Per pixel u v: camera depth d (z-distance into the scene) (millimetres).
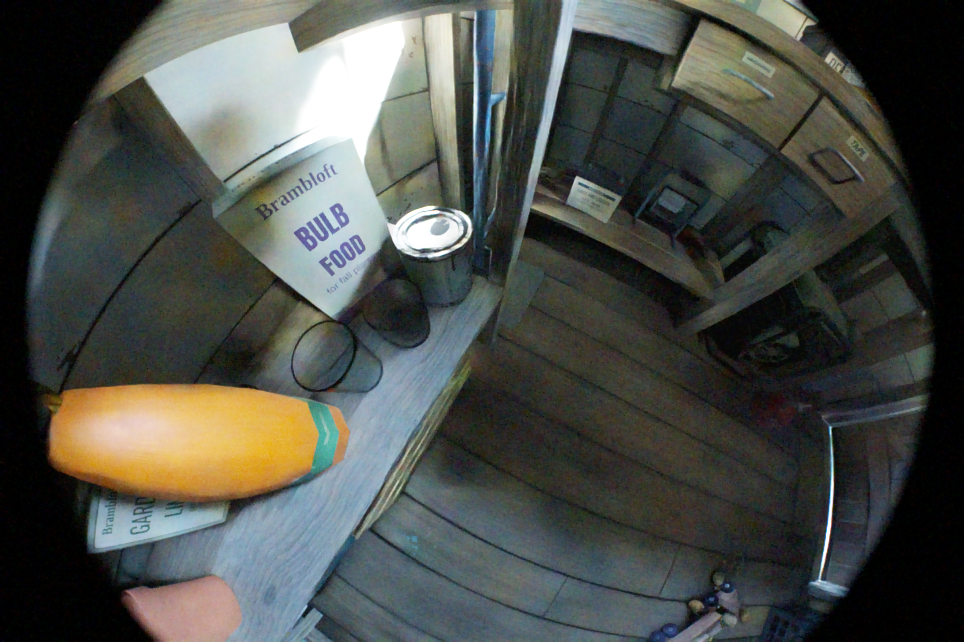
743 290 447
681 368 671
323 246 209
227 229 114
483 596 361
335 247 224
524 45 87
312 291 230
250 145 185
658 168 742
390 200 519
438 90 380
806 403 558
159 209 115
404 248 241
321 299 249
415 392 280
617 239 657
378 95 306
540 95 115
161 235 131
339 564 370
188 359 217
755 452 493
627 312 777
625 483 501
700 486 469
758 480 438
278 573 143
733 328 643
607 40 373
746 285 434
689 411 594
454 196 679
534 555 417
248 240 135
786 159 174
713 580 287
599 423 587
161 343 167
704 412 589
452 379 418
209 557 120
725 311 539
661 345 715
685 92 219
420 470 520
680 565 352
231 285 262
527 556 416
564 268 866
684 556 365
